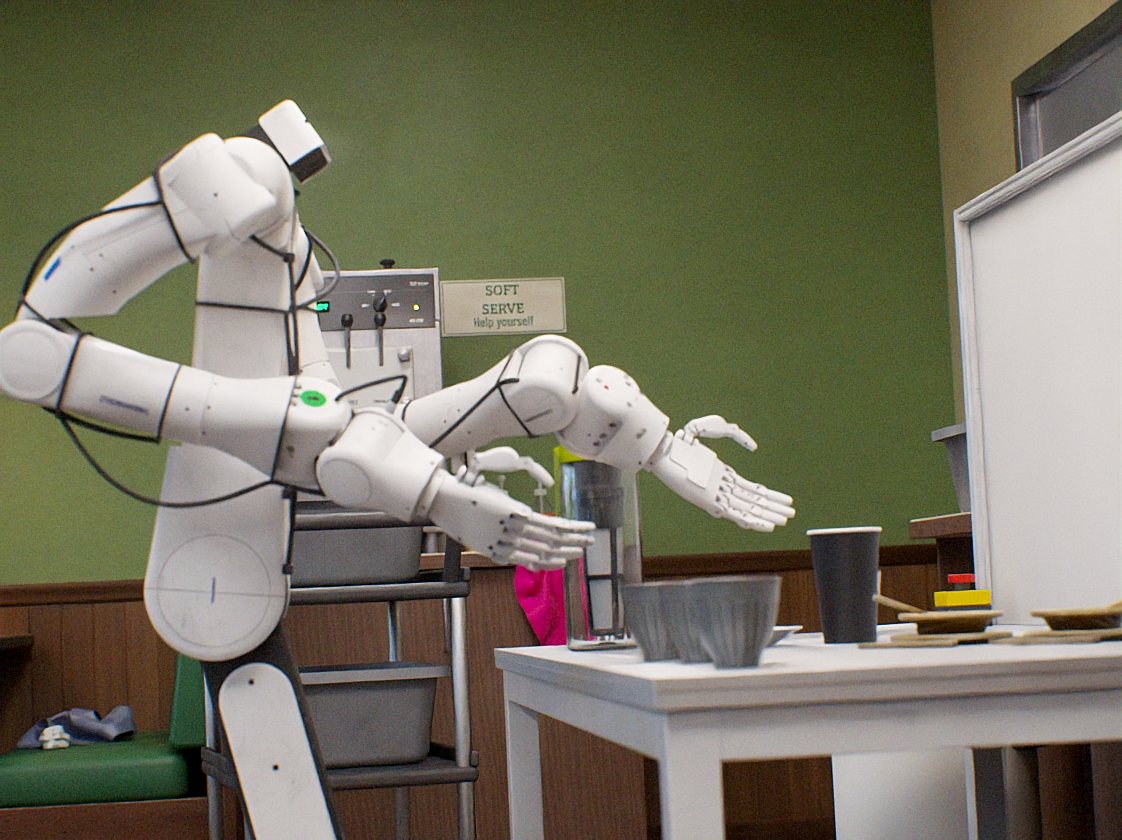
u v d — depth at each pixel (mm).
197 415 2552
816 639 3200
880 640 2979
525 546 2579
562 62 7008
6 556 6737
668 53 7042
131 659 6744
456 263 6930
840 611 2879
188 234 2529
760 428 6982
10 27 6854
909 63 7113
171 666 6754
